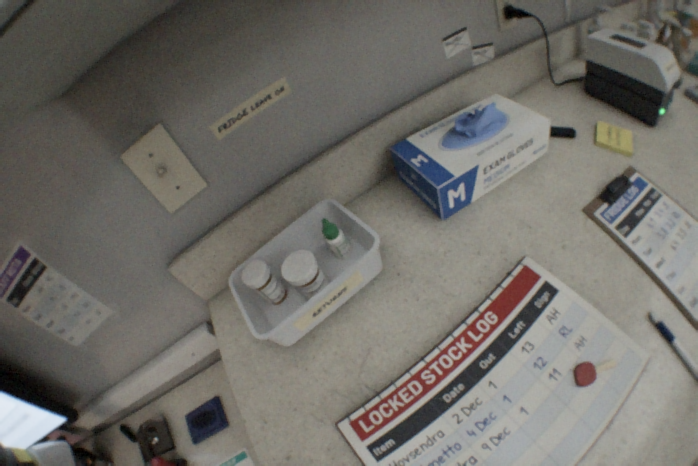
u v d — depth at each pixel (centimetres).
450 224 39.8
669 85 26.6
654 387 16.1
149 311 44.6
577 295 25.7
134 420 54.4
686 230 22.2
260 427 30.4
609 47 33.7
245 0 26.7
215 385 55.3
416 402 26.1
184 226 40.1
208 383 56.1
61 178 26.4
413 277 36.9
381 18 35.4
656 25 56.3
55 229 28.8
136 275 39.8
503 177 40.1
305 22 31.7
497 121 38.4
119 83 25.1
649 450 12.8
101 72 23.1
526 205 36.8
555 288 27.4
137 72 25.6
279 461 26.9
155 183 33.9
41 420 30.9
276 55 32.8
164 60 26.5
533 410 20.9
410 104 44.4
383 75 41.3
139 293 41.7
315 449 26.9
